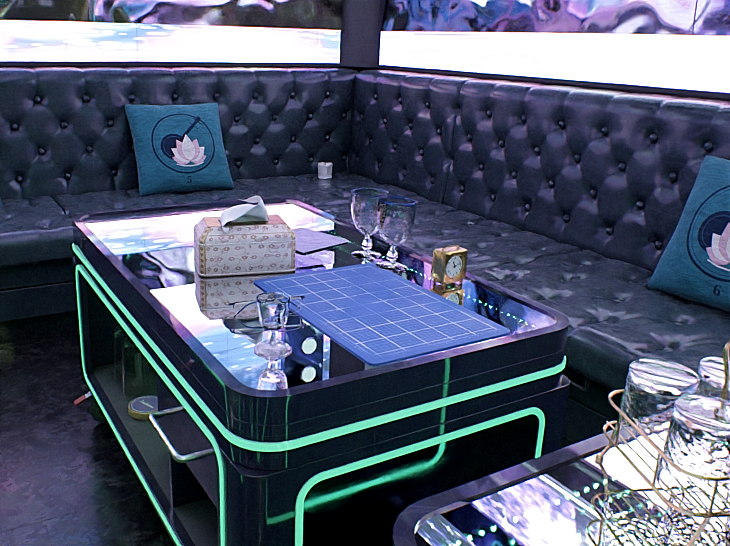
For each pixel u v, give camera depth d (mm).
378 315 1319
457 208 3093
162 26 3340
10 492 1741
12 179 3008
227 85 3408
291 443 1028
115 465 1871
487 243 2514
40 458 1888
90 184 3163
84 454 1915
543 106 2655
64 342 2614
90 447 1949
